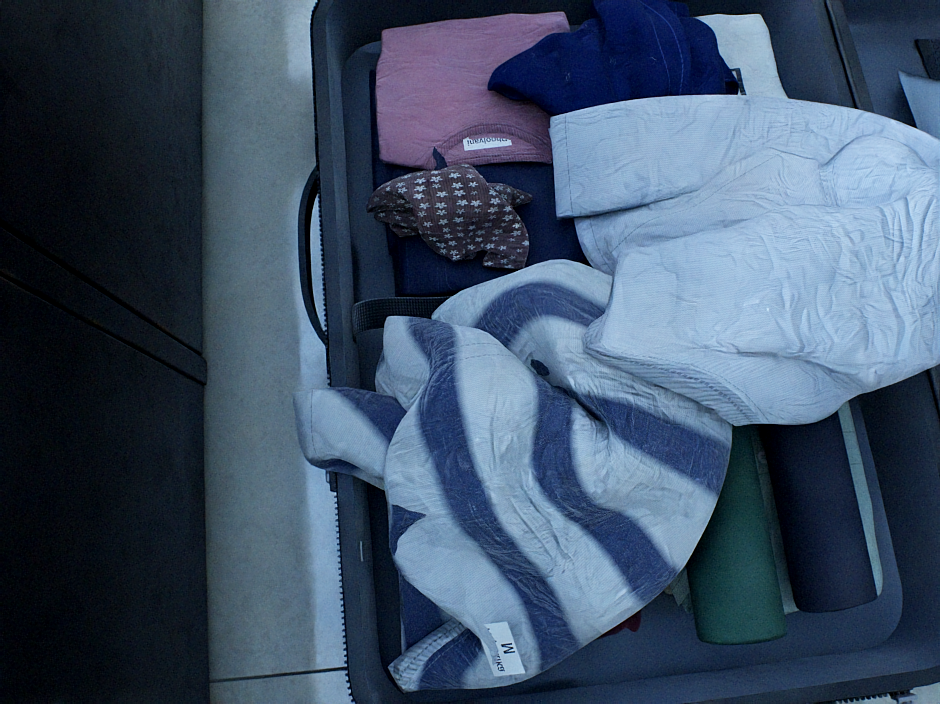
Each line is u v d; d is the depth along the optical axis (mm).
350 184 657
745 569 475
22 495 346
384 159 601
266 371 645
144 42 560
